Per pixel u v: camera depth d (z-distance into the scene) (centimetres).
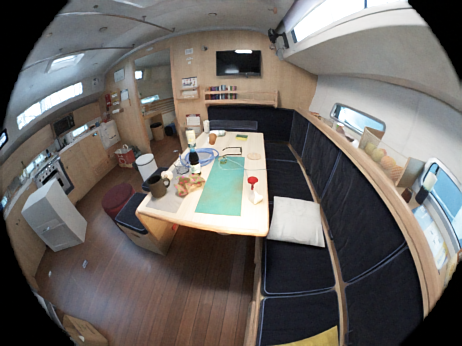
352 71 65.2
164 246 101.0
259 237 91.2
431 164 22.9
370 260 33.4
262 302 47.6
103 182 181.3
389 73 32.7
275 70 145.2
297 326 33.1
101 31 41.7
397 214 25.4
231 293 79.7
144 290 70.7
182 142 218.9
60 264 45.0
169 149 278.9
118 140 221.9
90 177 160.0
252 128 146.4
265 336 31.4
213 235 124.0
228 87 153.9
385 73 35.8
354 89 82.8
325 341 19.3
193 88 161.4
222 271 95.1
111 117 202.7
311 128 118.8
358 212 50.0
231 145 113.2
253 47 131.3
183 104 183.8
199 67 151.9
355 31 24.6
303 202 87.1
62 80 61.4
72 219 80.7
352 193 57.2
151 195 64.7
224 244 116.5
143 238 85.3
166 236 105.7
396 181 36.3
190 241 117.1
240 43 129.7
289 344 23.9
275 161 150.6
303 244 71.2
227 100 158.3
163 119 380.1
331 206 77.0
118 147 226.3
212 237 122.2
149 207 57.9
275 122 177.0
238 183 73.4
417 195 26.7
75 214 89.9
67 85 80.0
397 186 36.2
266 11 68.4
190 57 143.8
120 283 68.3
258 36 121.6
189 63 148.9
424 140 26.7
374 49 26.4
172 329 48.8
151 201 61.1
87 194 151.9
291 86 153.6
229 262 102.0
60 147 96.4
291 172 132.8
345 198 62.9
